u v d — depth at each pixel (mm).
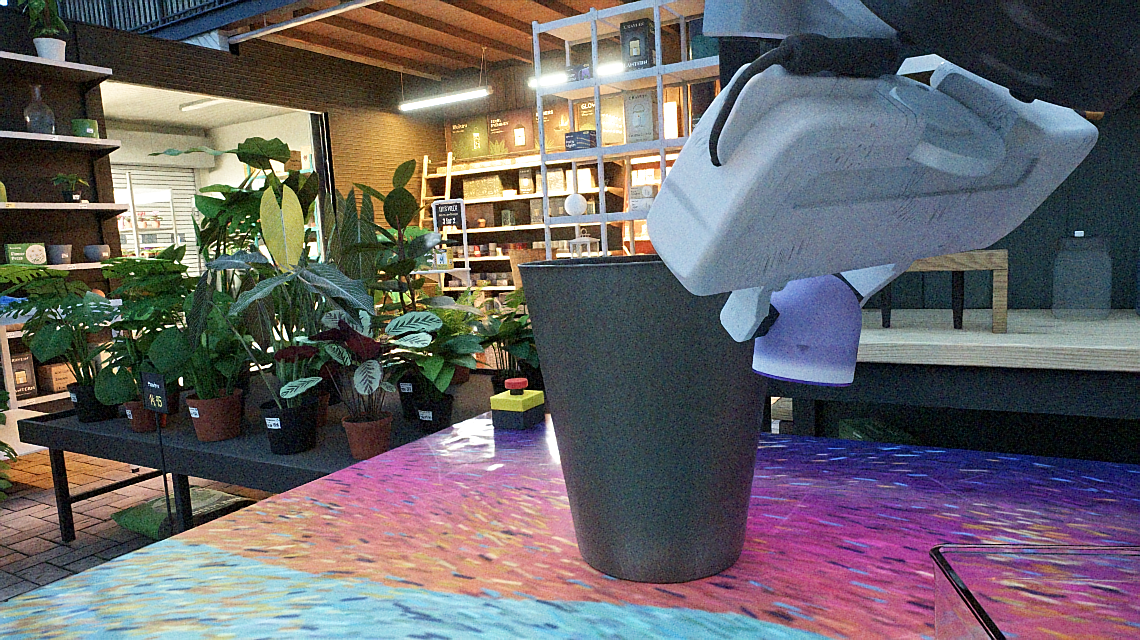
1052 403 1047
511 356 2551
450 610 645
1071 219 1355
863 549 719
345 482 1014
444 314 3041
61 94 5494
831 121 222
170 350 2168
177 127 11434
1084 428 1391
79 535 2834
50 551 2691
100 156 5634
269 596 690
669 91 7778
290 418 2109
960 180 292
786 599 631
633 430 648
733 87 216
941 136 259
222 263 2146
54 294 2709
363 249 2550
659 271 615
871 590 638
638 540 667
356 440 2024
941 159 252
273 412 2097
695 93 4547
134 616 666
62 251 5221
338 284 2065
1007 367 1053
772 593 643
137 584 731
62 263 5235
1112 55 208
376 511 896
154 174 11058
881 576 662
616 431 655
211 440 2333
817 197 252
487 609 643
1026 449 1444
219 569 756
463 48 8146
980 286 1444
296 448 2136
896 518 788
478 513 871
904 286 1514
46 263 5130
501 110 8867
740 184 229
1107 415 1015
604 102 8162
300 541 817
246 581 724
